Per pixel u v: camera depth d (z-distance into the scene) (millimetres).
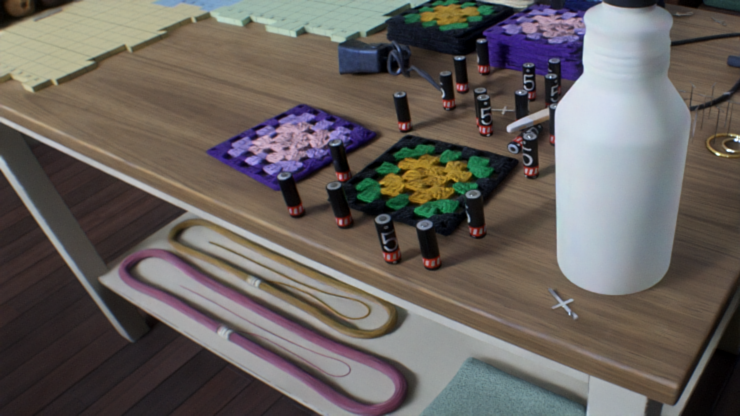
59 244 1155
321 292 1214
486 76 803
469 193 528
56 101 785
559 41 787
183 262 1256
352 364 1076
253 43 913
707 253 535
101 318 1424
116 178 1902
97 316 1429
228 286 1227
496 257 535
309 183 623
